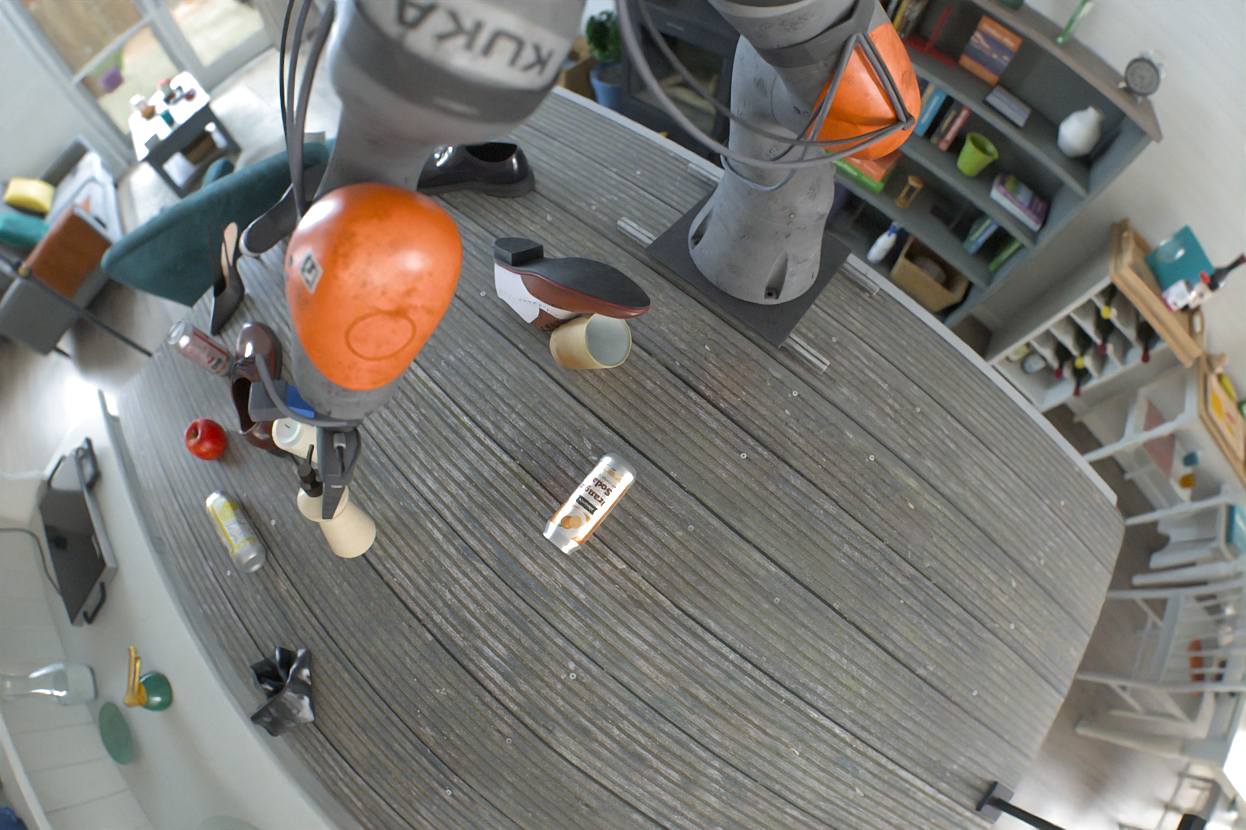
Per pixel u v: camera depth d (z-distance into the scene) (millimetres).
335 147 280
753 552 625
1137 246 930
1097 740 1039
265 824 438
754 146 545
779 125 515
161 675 502
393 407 691
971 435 692
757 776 505
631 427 688
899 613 588
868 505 649
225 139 1963
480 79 189
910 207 1426
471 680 550
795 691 551
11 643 346
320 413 364
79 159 1681
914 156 1188
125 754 418
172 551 577
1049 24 701
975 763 487
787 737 526
